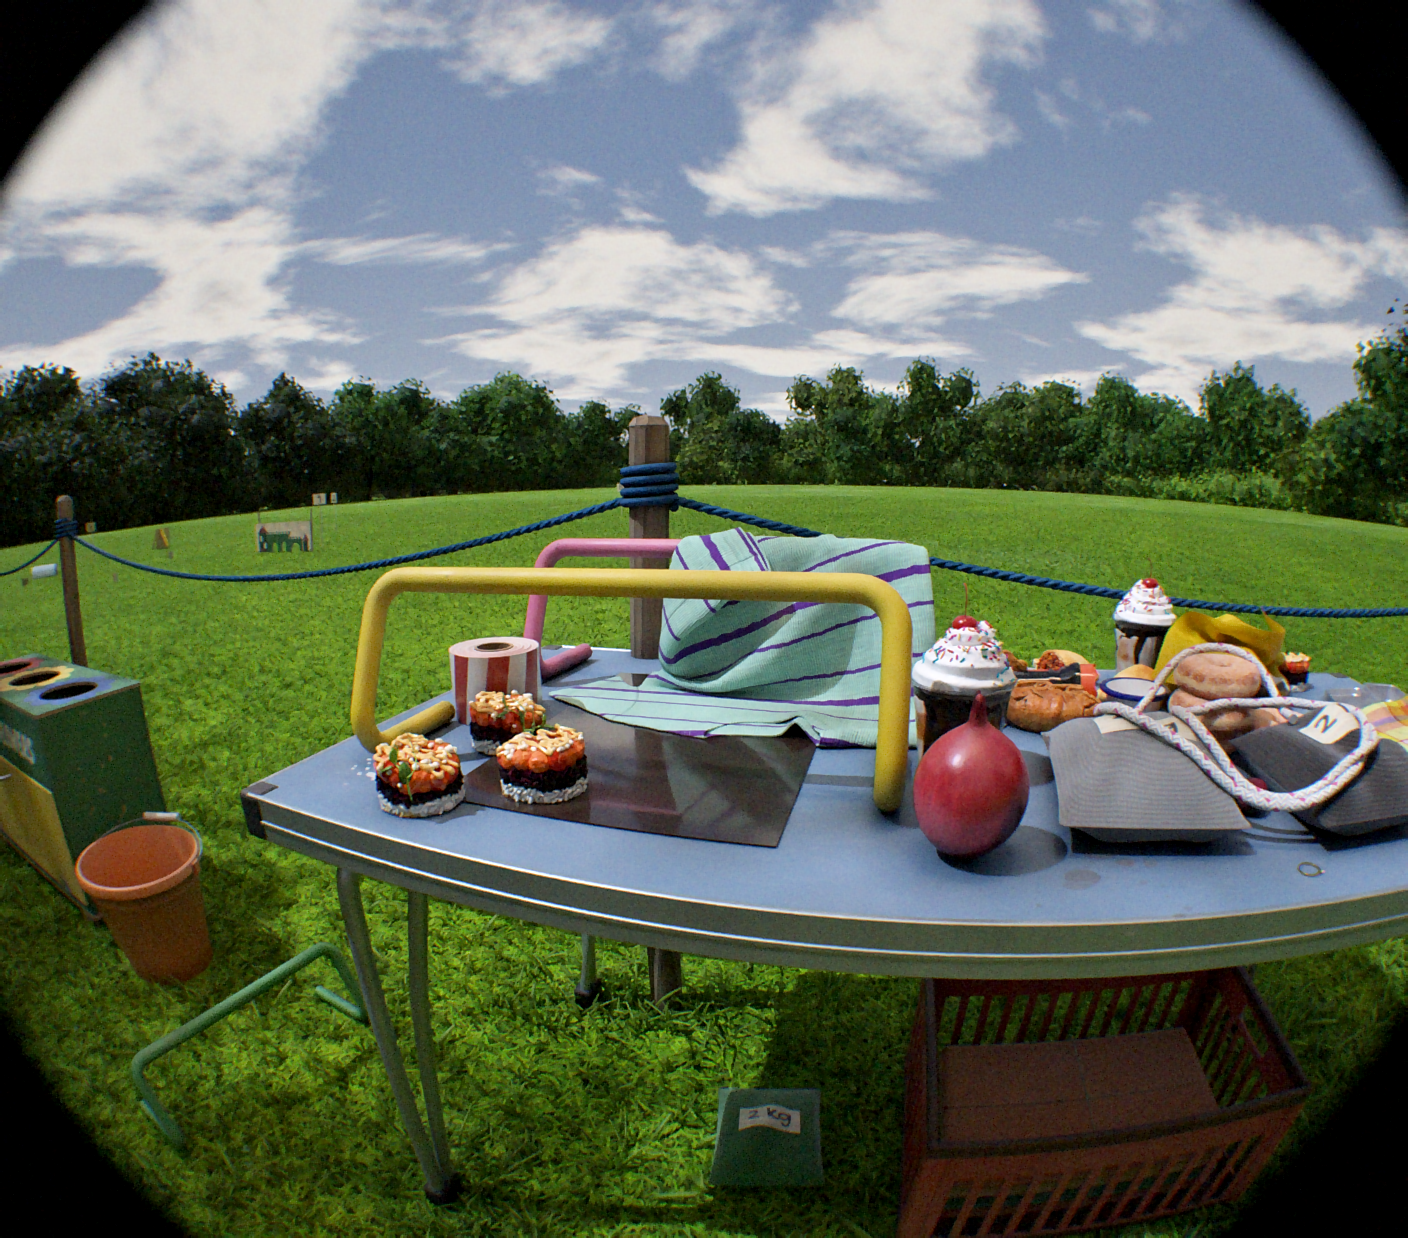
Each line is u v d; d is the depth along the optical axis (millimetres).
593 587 553
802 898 404
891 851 455
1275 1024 564
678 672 820
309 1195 599
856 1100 866
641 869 442
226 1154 619
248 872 1419
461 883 453
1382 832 345
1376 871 303
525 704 650
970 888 399
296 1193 595
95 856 984
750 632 803
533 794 530
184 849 1126
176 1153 581
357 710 580
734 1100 830
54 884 1099
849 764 610
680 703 776
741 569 768
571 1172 733
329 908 1331
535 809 523
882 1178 707
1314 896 305
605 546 845
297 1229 533
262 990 826
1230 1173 515
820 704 760
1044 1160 522
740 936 401
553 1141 789
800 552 767
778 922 392
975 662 524
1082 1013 974
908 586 726
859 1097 872
